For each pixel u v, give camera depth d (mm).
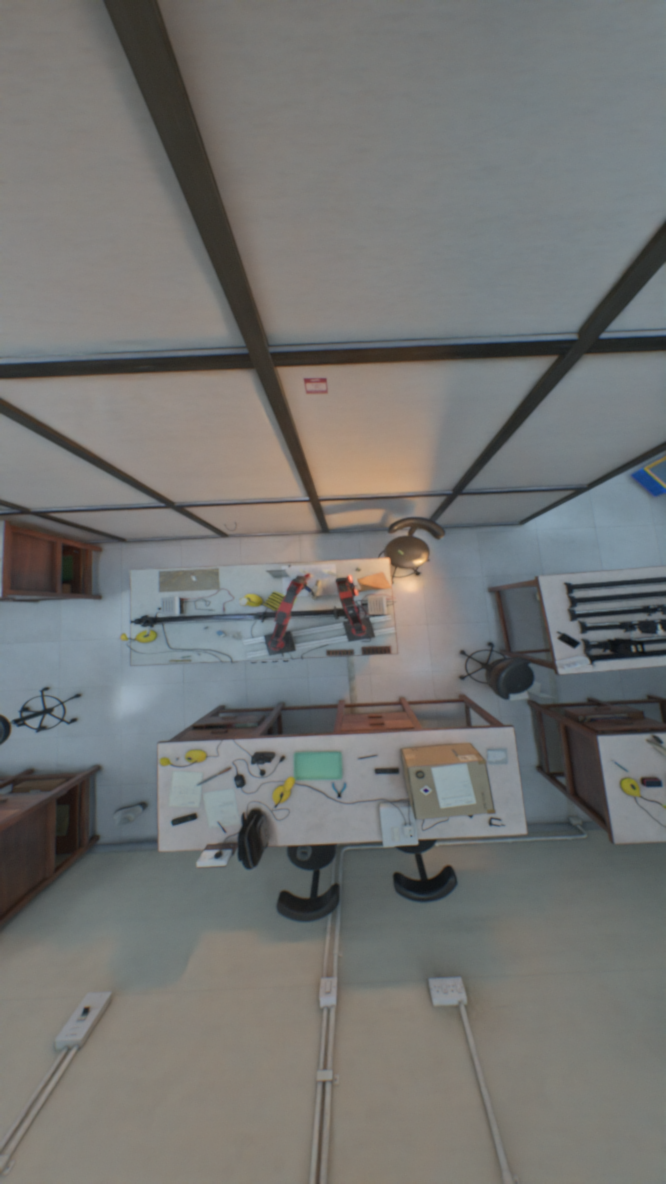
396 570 3053
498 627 2991
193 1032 1494
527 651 2824
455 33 440
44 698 2928
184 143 518
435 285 783
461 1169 1099
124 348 924
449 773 1786
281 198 607
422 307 839
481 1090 1268
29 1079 1364
